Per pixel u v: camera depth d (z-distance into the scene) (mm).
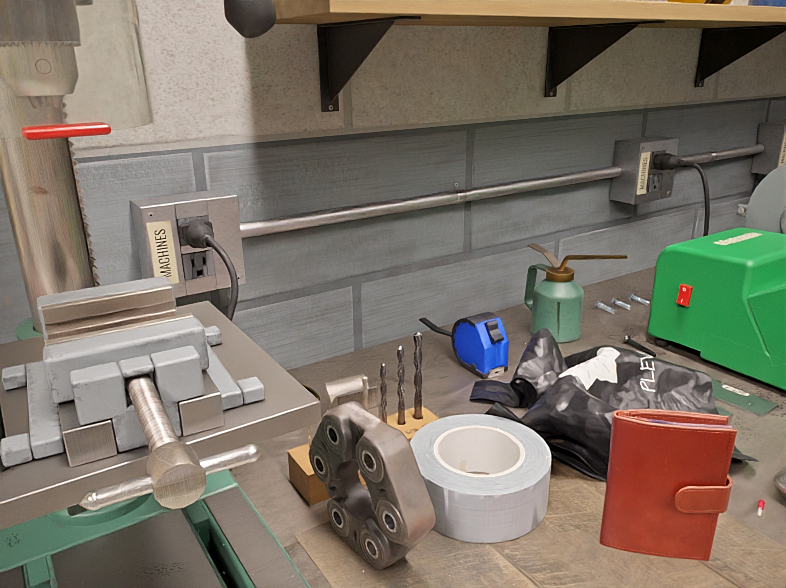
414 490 484
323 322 897
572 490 621
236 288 643
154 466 248
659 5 787
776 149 1323
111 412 315
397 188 900
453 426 636
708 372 846
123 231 717
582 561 534
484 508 542
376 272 923
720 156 1265
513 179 1014
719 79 1230
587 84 1041
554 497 612
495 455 637
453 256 994
